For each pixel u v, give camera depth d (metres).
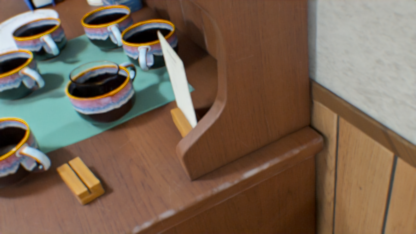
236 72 0.511
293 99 0.586
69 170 0.595
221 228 0.647
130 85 0.685
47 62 0.923
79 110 0.670
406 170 0.491
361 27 0.463
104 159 0.639
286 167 0.603
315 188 0.727
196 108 0.709
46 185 0.611
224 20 0.464
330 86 0.565
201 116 0.689
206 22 0.789
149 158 0.626
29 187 0.613
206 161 0.568
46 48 0.887
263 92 0.551
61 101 0.787
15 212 0.577
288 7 0.497
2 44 1.032
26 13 1.183
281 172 0.645
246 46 0.498
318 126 0.627
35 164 0.609
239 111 0.548
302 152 0.602
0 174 0.574
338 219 0.700
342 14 0.482
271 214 0.692
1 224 0.563
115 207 0.558
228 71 0.505
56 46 0.866
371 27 0.449
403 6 0.400
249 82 0.530
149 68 0.770
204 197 0.554
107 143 0.668
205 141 0.548
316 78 0.587
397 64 0.439
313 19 0.534
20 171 0.590
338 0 0.477
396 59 0.437
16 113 0.776
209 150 0.560
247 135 0.580
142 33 0.857
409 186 0.499
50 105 0.781
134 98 0.701
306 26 0.526
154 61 0.791
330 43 0.524
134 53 0.784
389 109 0.480
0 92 0.770
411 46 0.412
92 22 0.938
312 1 0.520
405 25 0.408
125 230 0.525
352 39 0.485
